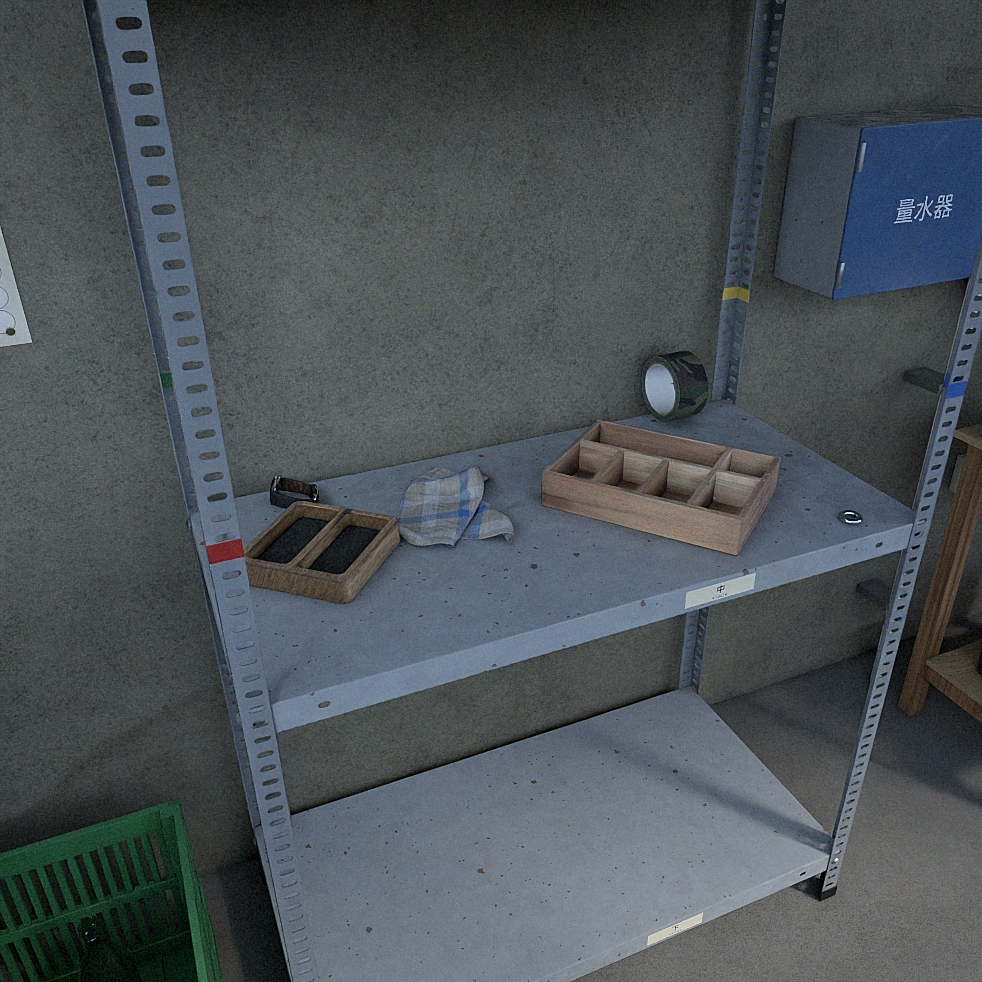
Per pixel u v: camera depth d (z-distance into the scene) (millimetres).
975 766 1845
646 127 1330
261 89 1105
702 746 1748
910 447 1894
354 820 1604
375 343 1313
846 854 1662
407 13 1132
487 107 1224
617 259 1411
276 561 1121
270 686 940
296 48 1100
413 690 983
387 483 1328
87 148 1060
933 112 1444
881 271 1437
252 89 1101
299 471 1356
